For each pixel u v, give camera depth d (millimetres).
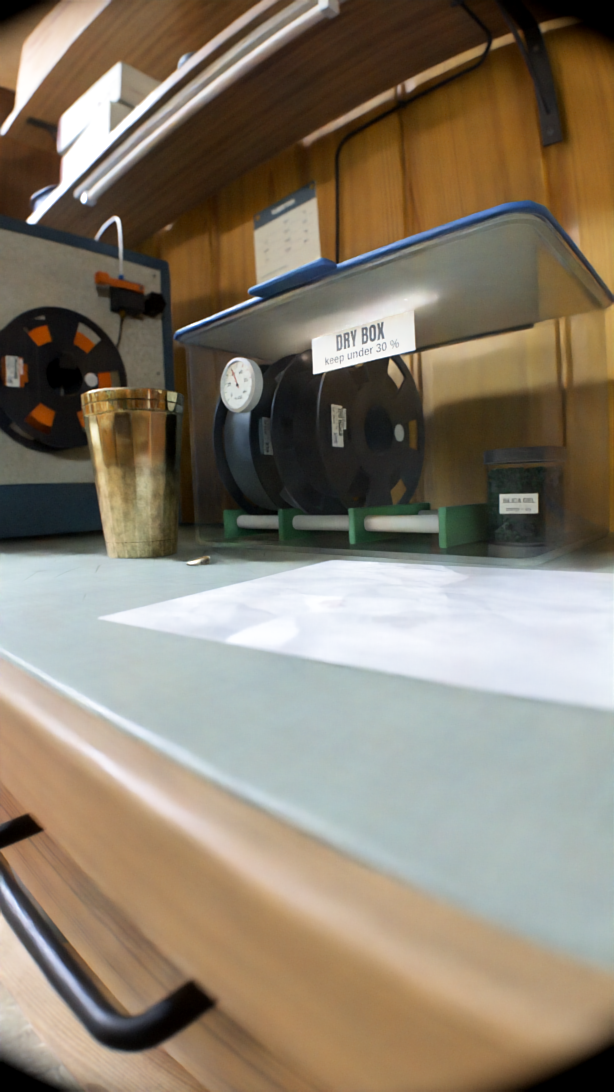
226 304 976
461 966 55
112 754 111
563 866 70
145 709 136
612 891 64
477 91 609
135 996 189
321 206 802
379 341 400
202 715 132
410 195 697
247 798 96
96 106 808
